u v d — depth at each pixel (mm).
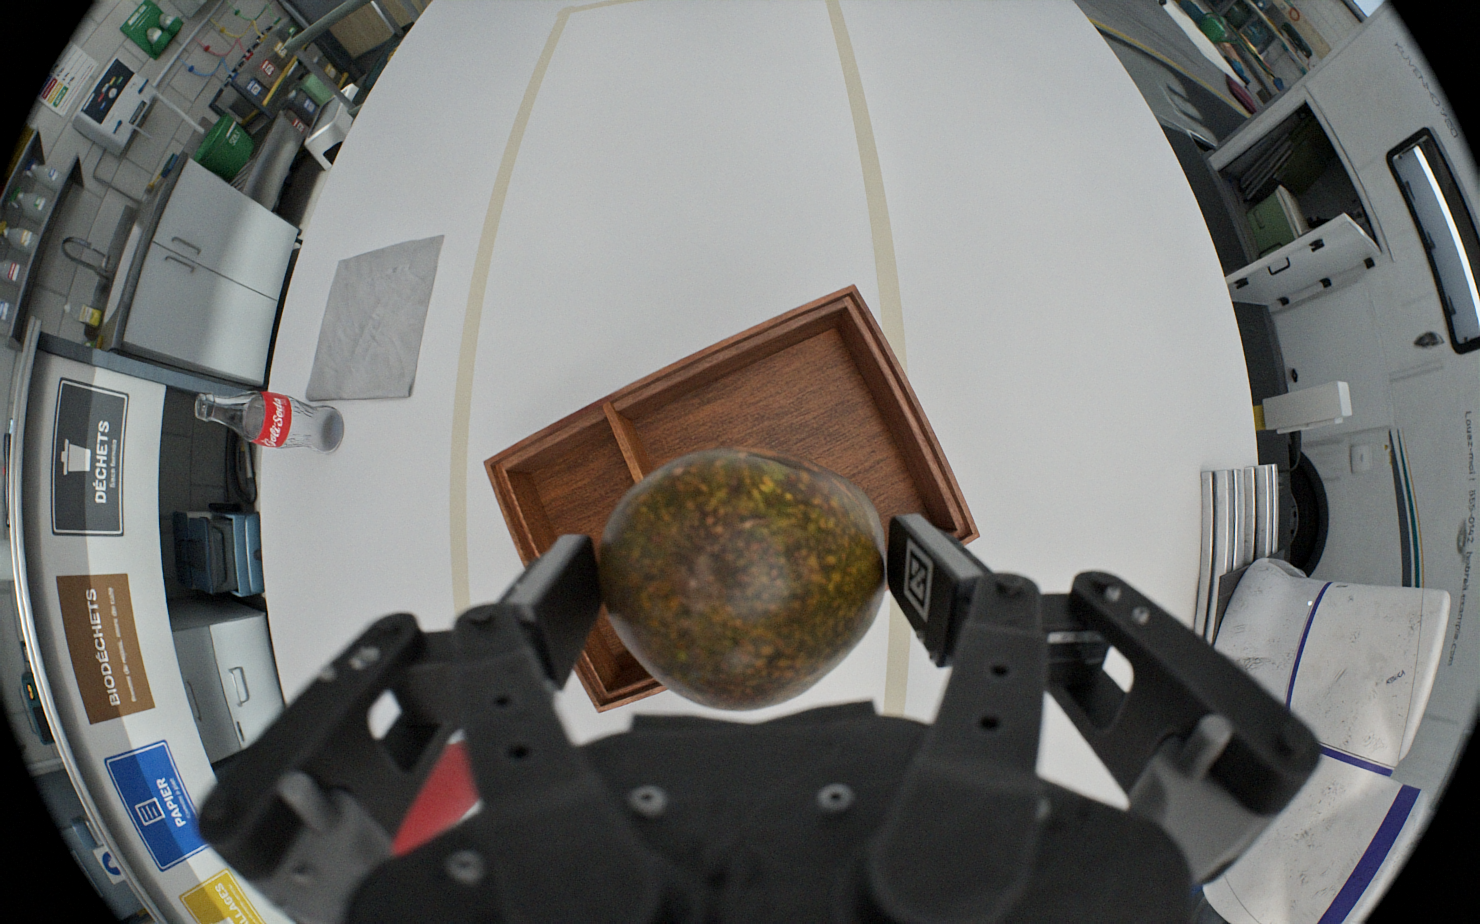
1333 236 474
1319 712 106
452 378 356
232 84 640
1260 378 1212
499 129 389
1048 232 365
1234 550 287
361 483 347
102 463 209
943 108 383
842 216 367
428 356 359
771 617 86
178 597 826
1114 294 358
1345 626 115
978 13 411
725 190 371
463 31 423
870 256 362
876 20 403
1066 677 62
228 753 607
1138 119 392
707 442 331
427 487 346
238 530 990
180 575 805
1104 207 370
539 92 394
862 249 363
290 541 342
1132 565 328
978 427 345
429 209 379
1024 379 349
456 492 345
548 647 77
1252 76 1618
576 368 355
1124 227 367
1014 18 413
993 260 361
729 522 92
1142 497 335
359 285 367
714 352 290
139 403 307
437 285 367
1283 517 1136
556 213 372
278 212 1389
